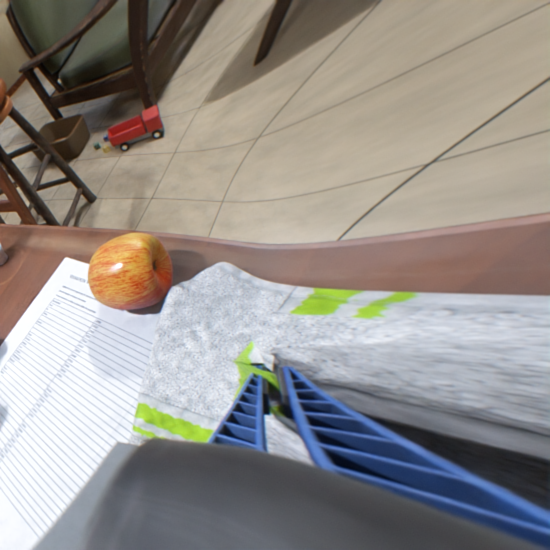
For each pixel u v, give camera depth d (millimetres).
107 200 1598
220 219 1148
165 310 283
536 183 853
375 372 156
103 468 75
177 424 248
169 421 252
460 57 1053
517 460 179
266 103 1292
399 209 897
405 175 937
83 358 344
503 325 206
